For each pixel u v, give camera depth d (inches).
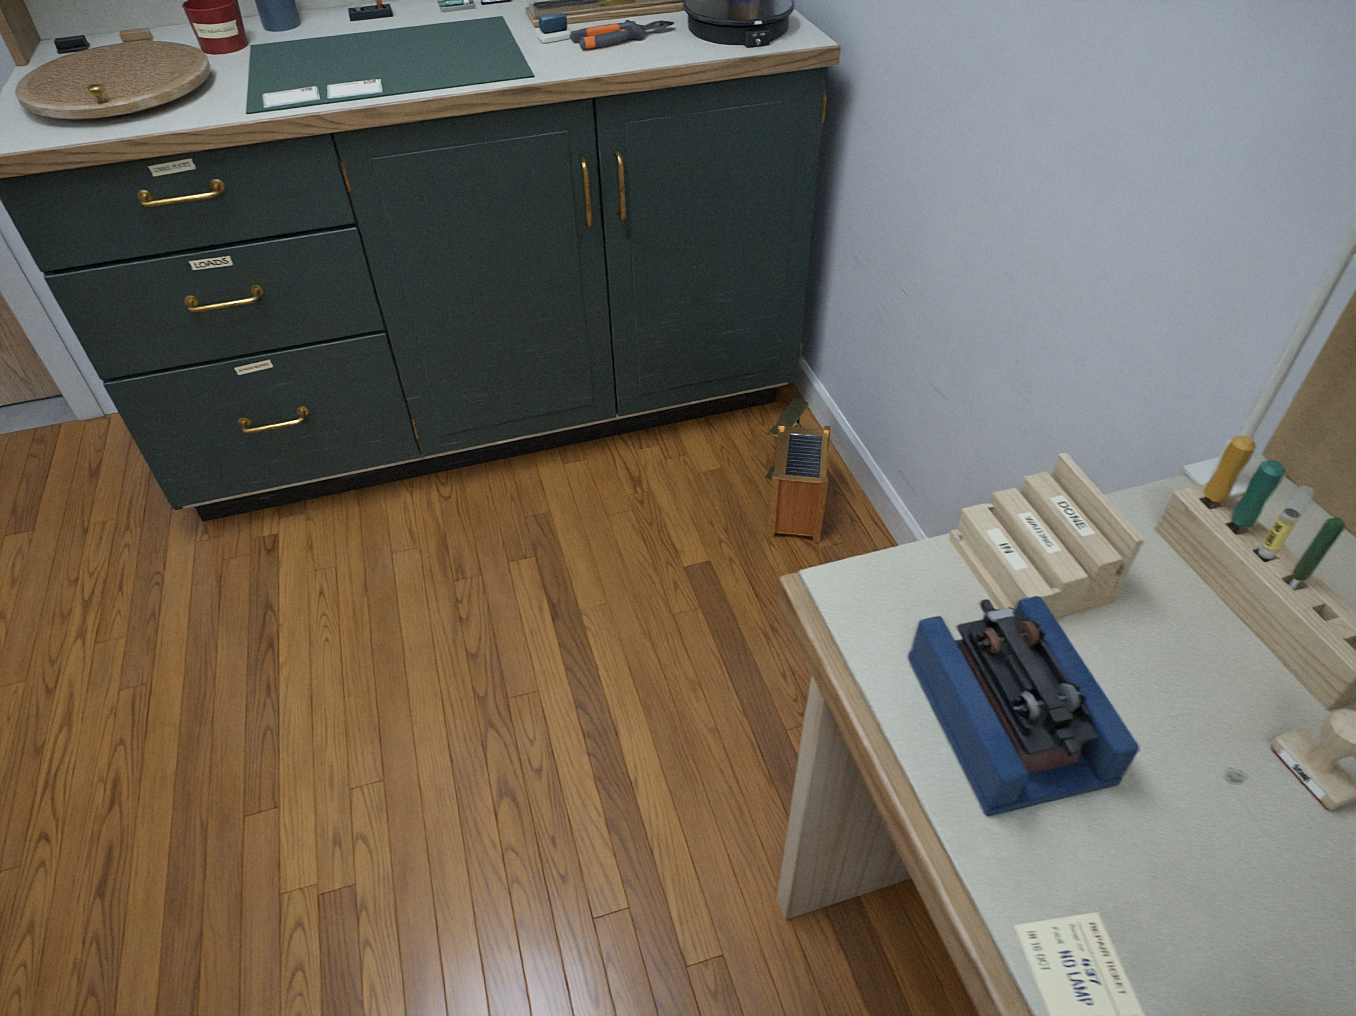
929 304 64.14
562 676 67.76
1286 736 28.36
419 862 58.00
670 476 82.75
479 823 59.78
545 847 58.59
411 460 79.21
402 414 74.87
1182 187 40.78
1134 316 45.37
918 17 57.72
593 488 81.79
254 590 73.99
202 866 57.98
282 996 52.53
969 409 62.08
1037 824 27.18
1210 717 29.63
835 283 78.41
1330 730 26.39
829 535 77.37
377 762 62.99
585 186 64.84
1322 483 35.90
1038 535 32.58
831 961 53.49
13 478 83.80
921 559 34.60
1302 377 37.05
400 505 80.62
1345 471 34.83
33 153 53.97
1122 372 47.05
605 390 79.37
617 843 58.71
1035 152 49.82
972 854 26.57
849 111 69.25
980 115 53.81
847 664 31.41
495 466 84.02
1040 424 54.76
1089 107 45.19
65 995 52.68
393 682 67.59
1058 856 26.49
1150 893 25.70
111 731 64.97
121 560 76.49
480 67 61.85
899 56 60.85
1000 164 53.00
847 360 79.48
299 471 75.64
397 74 61.20
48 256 58.75
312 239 63.08
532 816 60.09
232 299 64.25
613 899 56.20
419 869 57.68
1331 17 32.69
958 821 27.29
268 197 60.35
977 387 60.53
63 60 60.59
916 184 62.33
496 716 65.44
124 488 82.65
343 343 69.05
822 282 80.99
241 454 72.91
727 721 64.89
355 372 71.00
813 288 83.20
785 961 53.53
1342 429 34.57
